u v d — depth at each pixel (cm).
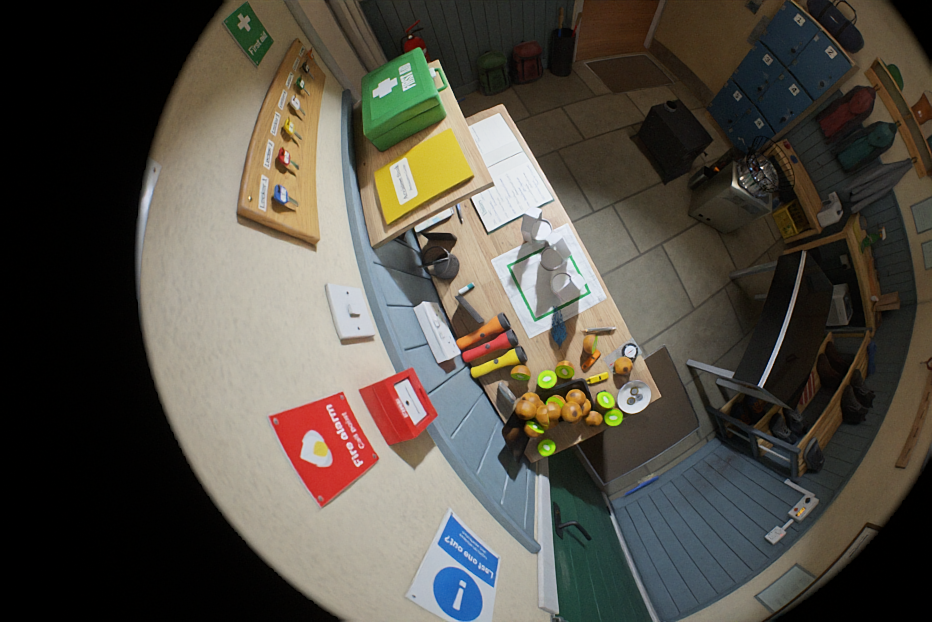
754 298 171.3
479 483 33.7
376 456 20.2
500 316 68.3
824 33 51.9
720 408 140.7
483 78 169.3
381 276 45.6
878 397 50.4
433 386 44.7
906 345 47.7
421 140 50.6
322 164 34.7
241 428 5.5
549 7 135.9
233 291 10.7
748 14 97.3
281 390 12.9
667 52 199.3
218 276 8.8
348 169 42.9
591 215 175.9
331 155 38.7
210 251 8.0
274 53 14.9
